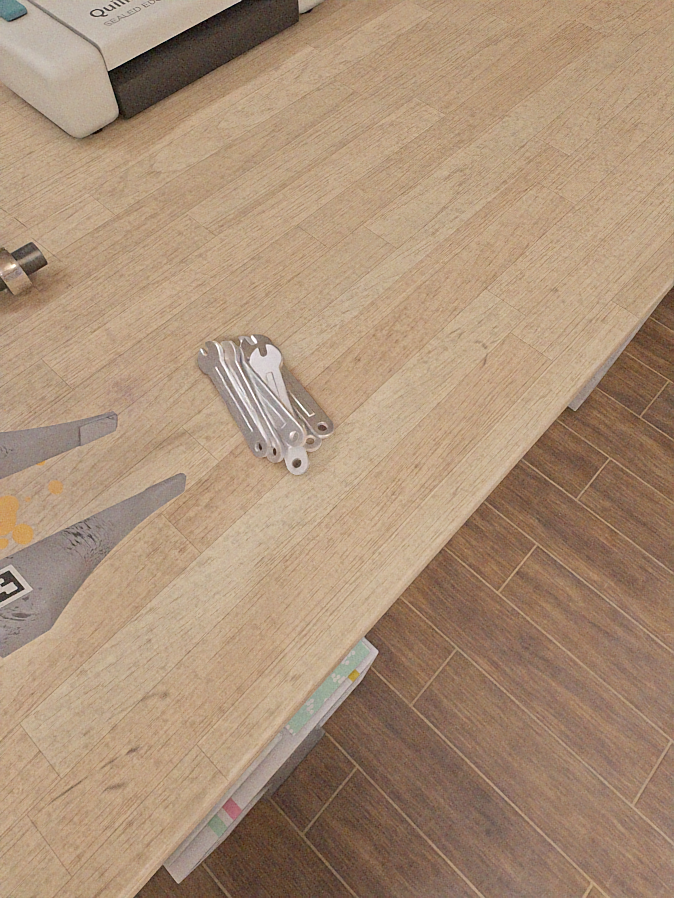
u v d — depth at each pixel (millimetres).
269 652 368
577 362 471
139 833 325
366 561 395
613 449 1451
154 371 461
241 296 496
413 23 681
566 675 1214
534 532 1351
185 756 342
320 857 1068
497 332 483
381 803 1107
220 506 411
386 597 385
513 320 489
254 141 585
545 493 1395
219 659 366
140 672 362
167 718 351
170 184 555
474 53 657
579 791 1121
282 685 360
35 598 262
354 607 382
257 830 1085
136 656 366
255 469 424
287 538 402
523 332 483
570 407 1494
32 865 317
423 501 415
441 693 1194
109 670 362
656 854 1077
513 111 612
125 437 434
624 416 1493
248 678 361
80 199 545
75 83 529
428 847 1077
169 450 430
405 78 634
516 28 680
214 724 350
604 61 654
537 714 1180
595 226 539
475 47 662
